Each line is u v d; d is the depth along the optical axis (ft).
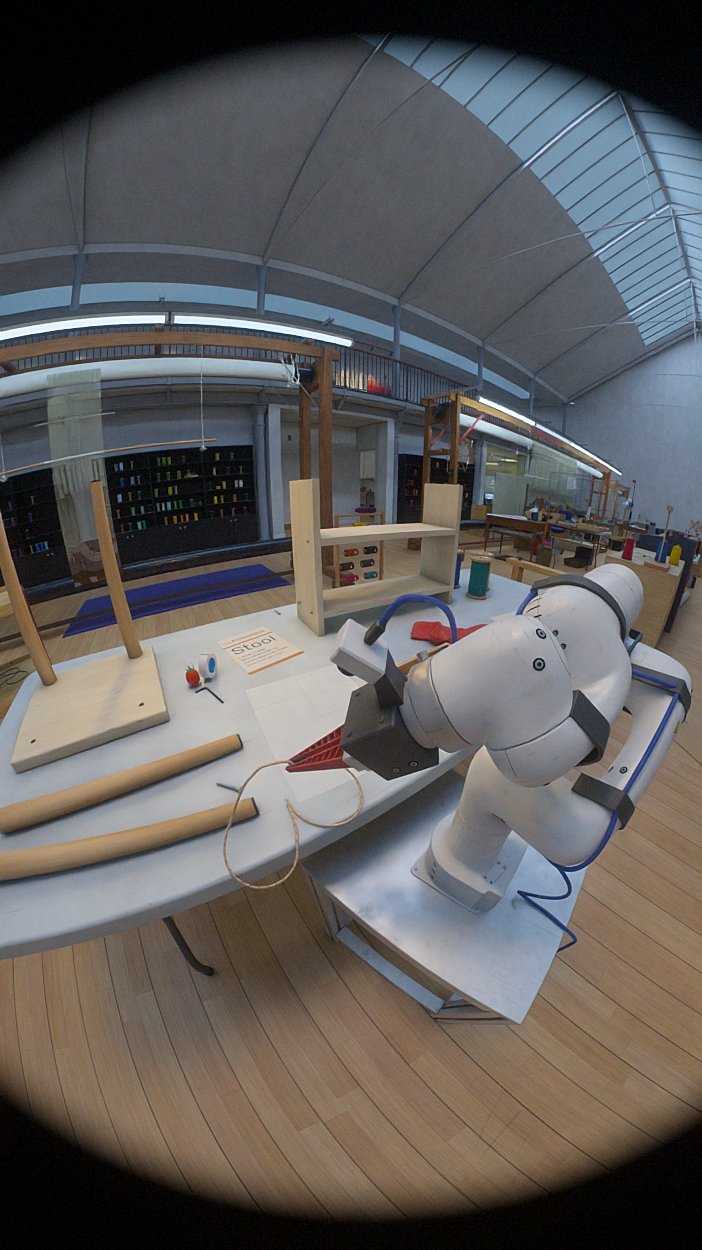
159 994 1.412
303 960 1.985
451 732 0.672
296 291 16.403
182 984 1.563
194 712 1.764
